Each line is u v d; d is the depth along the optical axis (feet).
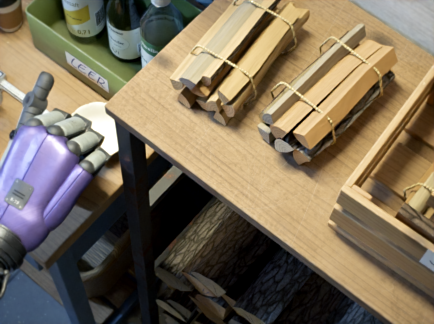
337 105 3.405
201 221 5.222
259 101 3.685
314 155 3.435
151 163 5.053
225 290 4.640
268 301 4.603
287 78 3.747
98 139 4.278
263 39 3.546
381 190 3.513
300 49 3.824
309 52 3.819
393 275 3.340
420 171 3.530
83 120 4.319
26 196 3.992
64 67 4.972
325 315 4.770
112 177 4.686
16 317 7.109
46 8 4.941
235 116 3.644
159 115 3.628
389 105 3.709
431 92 3.614
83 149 4.108
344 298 4.850
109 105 3.639
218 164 3.532
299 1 3.952
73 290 5.202
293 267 4.696
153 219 6.450
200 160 3.537
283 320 4.701
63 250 4.544
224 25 3.613
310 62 3.794
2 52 5.037
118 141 3.946
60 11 5.097
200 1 4.999
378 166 3.532
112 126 4.777
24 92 4.913
